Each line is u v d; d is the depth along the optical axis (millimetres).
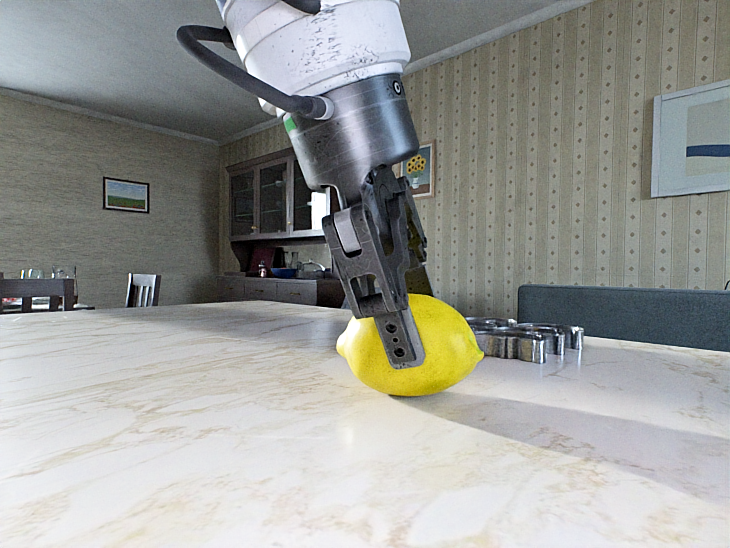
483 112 2833
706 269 2049
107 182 4413
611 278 2318
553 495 172
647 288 2003
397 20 233
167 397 292
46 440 221
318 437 226
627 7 2274
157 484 177
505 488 177
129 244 4574
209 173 5198
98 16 2677
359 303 230
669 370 393
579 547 141
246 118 4416
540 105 2577
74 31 2856
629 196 2261
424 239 340
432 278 3112
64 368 373
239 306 958
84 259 4286
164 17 2666
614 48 2313
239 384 325
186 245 5011
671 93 2120
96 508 160
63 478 182
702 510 165
